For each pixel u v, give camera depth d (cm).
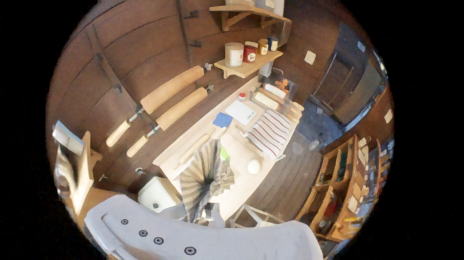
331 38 37.9
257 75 107.6
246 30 50.4
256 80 108.0
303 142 158.7
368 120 37.6
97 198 21.0
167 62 34.6
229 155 69.0
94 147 23.4
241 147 71.4
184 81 35.5
